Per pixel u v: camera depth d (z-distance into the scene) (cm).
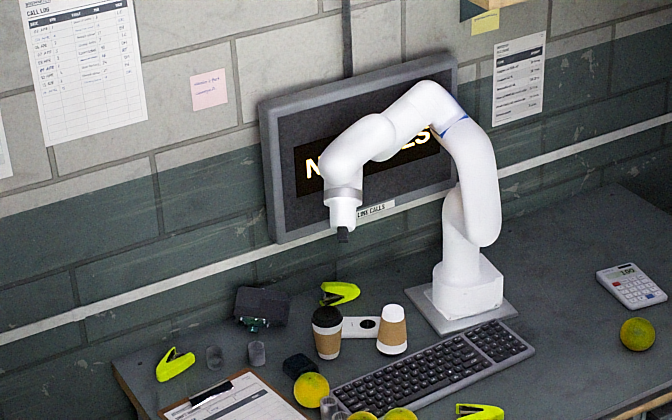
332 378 251.6
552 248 291.0
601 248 290.1
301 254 274.4
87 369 258.3
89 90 230.5
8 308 242.2
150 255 253.8
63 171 235.2
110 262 249.6
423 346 259.7
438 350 254.5
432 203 288.0
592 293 274.1
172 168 247.4
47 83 225.6
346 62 254.2
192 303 264.8
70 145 233.6
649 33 300.2
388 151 240.4
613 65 298.7
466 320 265.5
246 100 249.3
